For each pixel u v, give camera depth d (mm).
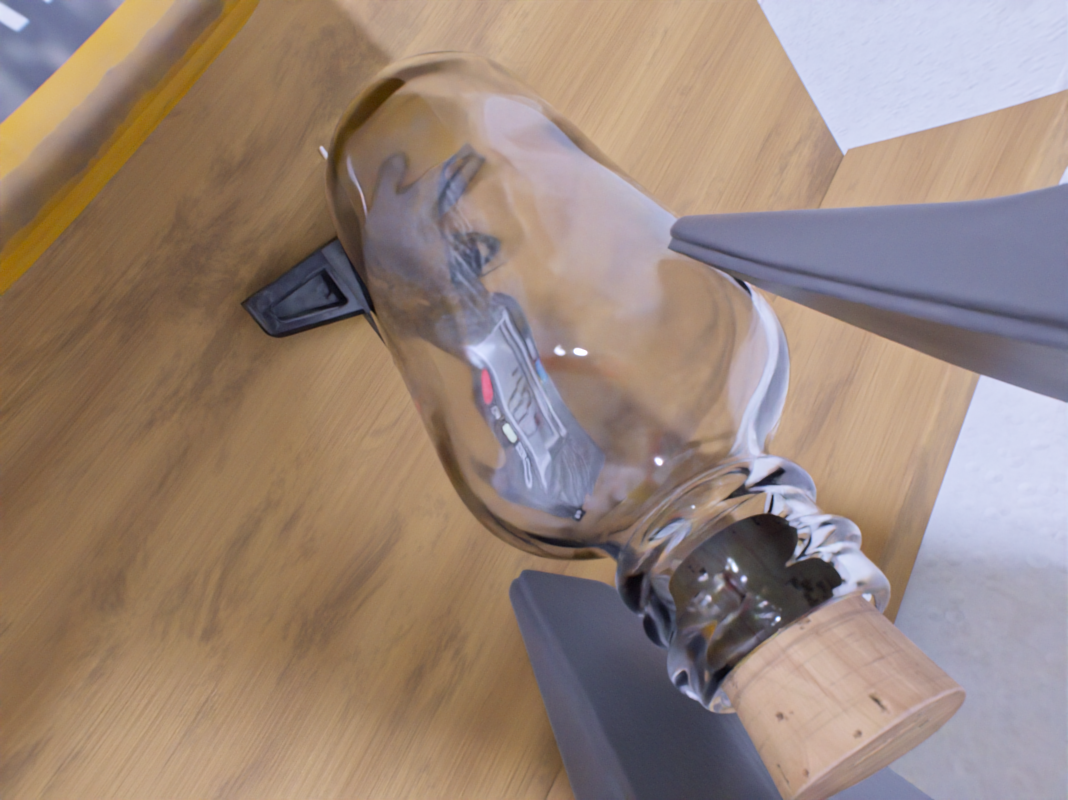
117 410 136
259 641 155
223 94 144
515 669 198
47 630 132
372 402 167
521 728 200
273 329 147
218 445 147
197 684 148
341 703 167
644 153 216
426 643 180
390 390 169
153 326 139
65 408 131
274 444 154
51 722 134
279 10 150
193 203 142
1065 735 164
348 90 159
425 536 178
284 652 158
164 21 84
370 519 168
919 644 189
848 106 345
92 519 135
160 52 85
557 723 57
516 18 185
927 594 195
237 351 148
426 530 178
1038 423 201
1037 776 163
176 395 142
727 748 57
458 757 188
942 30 330
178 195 140
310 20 154
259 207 149
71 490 133
